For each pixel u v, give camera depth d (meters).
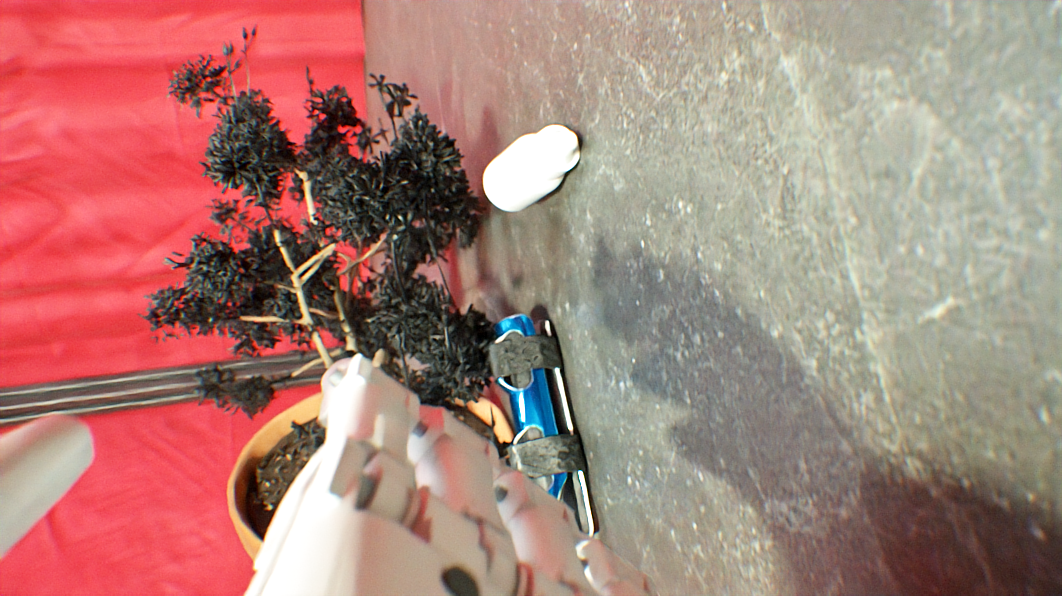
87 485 1.152
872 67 0.170
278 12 0.968
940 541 0.167
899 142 0.166
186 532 1.119
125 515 1.125
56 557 1.079
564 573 0.142
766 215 0.214
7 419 1.180
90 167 1.016
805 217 0.198
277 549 0.105
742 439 0.239
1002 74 0.141
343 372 0.162
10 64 0.906
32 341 1.177
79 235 1.076
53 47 0.912
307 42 0.981
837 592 0.203
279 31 0.973
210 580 1.079
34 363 1.203
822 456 0.202
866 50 0.172
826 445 0.200
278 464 0.493
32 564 1.070
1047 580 0.143
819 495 0.205
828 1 0.181
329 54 0.994
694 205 0.250
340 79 1.034
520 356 0.379
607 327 0.331
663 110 0.263
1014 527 0.149
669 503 0.293
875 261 0.176
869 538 0.189
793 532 0.218
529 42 0.386
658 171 0.271
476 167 0.515
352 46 0.995
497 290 0.499
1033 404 0.142
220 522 1.133
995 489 0.152
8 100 0.944
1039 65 0.134
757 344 0.225
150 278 1.157
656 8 0.259
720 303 0.242
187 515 1.134
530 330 0.384
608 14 0.295
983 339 0.151
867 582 0.191
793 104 0.197
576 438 0.374
